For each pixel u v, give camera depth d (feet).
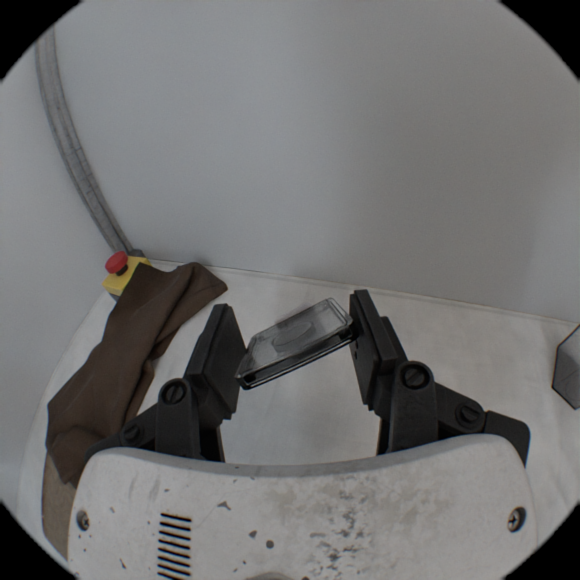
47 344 0.795
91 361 0.826
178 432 0.168
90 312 1.091
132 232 1.172
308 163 0.651
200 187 0.823
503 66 0.196
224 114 0.574
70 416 0.610
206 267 1.194
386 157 0.561
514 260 0.613
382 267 0.878
